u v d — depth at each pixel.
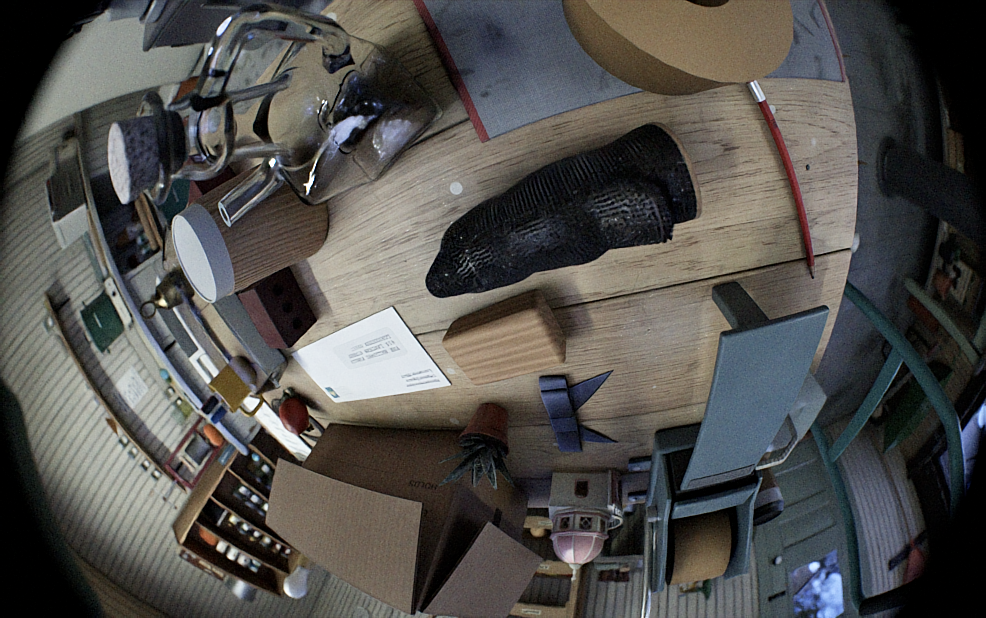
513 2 0.101
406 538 0.204
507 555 0.260
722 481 0.187
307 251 0.214
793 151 0.100
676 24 0.057
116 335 0.652
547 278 0.204
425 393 0.319
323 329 0.301
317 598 1.497
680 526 0.227
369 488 0.305
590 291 0.202
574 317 0.218
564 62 0.119
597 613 1.099
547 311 0.204
